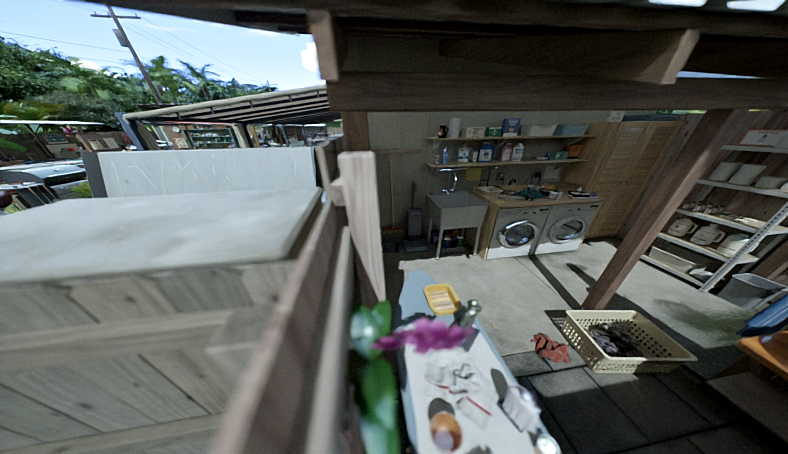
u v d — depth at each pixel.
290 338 0.239
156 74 22.480
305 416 0.232
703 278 2.134
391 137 2.349
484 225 2.514
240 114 4.288
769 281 1.850
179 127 8.237
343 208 0.873
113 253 0.420
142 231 0.510
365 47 1.925
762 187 1.753
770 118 1.834
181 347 0.432
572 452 1.078
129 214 0.614
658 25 0.519
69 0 0.330
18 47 20.795
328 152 0.641
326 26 0.421
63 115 16.266
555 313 1.869
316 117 8.662
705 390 1.302
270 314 0.380
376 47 1.936
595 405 1.256
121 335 0.392
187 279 0.396
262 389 0.175
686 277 2.175
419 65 2.053
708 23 0.533
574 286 2.175
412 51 1.990
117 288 0.384
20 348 0.373
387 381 0.368
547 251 2.711
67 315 0.397
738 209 2.037
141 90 33.262
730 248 1.947
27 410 0.516
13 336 0.390
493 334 1.691
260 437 0.166
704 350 1.530
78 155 8.182
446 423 0.598
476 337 0.865
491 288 2.165
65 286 0.389
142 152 2.414
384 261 2.624
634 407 1.245
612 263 1.532
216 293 0.422
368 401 0.337
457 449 0.518
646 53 0.601
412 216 2.694
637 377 1.392
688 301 1.972
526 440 0.588
